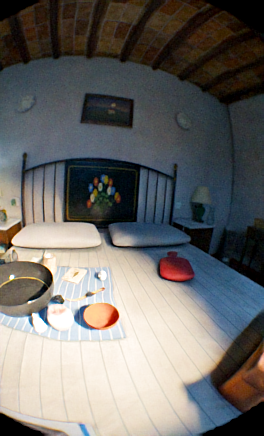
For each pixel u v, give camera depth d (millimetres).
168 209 1723
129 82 1257
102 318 434
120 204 1506
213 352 253
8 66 704
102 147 1384
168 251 1095
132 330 398
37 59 830
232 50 411
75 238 976
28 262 598
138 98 1337
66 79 1071
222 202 1966
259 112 1085
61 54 886
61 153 1293
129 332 390
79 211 1414
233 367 161
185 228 1526
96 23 411
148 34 611
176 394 137
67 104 1173
